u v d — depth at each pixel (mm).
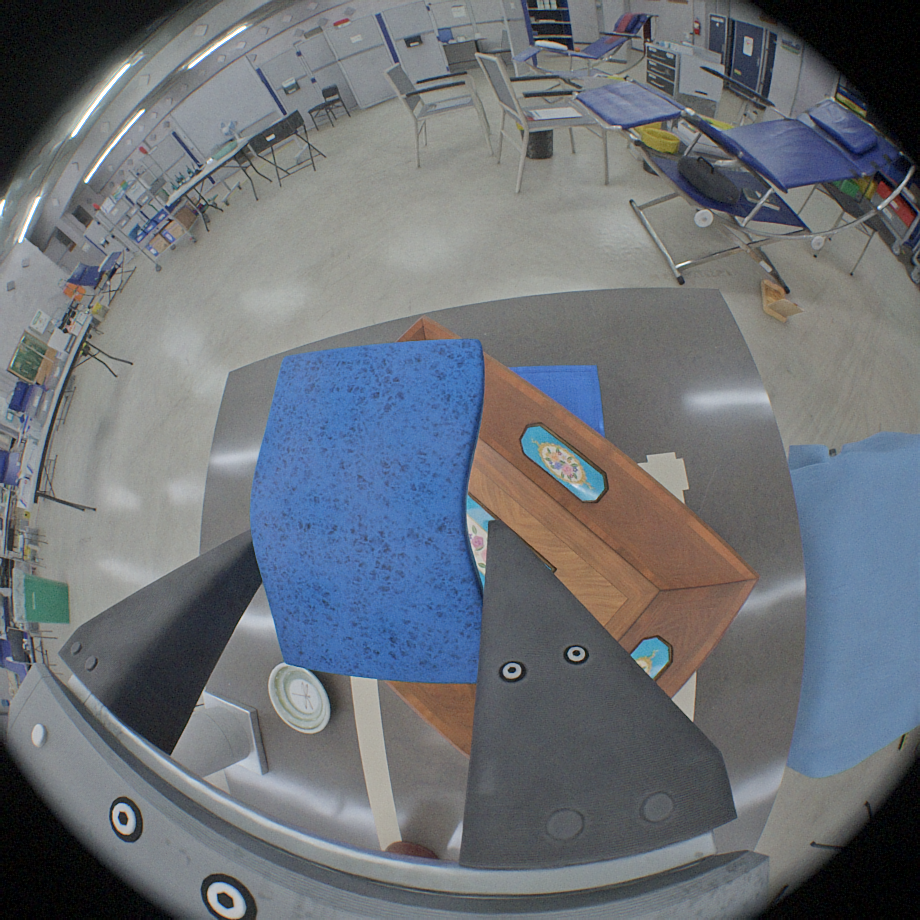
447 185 1750
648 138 1229
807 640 374
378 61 2460
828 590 352
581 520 297
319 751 304
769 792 155
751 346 1045
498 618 61
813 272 1048
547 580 71
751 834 129
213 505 446
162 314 2319
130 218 2025
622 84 658
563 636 54
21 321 2864
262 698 339
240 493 438
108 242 3780
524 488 318
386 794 273
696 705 242
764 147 604
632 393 358
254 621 375
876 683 184
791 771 481
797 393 942
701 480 313
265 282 1844
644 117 581
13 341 2731
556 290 1304
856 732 170
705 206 796
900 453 258
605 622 268
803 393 934
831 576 352
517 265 1390
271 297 1756
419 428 91
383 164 2098
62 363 1384
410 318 458
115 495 1701
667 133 1217
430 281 1465
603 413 359
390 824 256
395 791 274
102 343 3042
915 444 227
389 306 1469
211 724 274
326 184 2212
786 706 201
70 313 2844
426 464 89
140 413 1865
